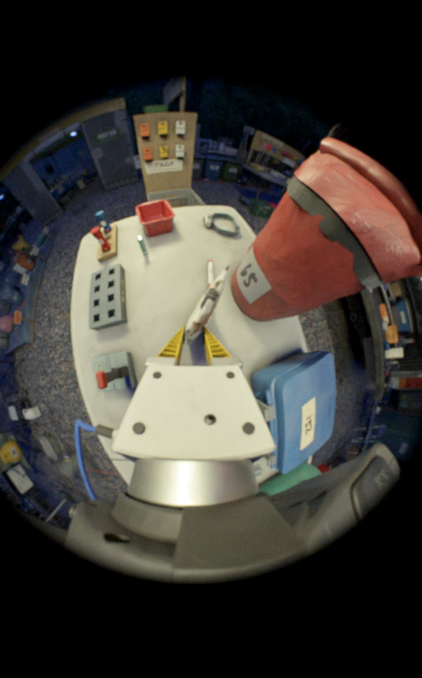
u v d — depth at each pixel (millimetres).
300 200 68
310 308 183
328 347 1162
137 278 319
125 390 265
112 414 248
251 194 1732
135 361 281
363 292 437
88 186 1666
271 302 210
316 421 159
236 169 1411
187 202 790
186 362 290
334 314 1281
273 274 166
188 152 367
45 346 891
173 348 127
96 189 1565
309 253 97
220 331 310
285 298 176
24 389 706
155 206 326
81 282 305
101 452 749
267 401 194
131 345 287
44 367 841
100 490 564
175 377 75
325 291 111
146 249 321
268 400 193
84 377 258
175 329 302
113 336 286
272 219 130
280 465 146
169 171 510
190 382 72
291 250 118
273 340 317
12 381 659
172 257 340
